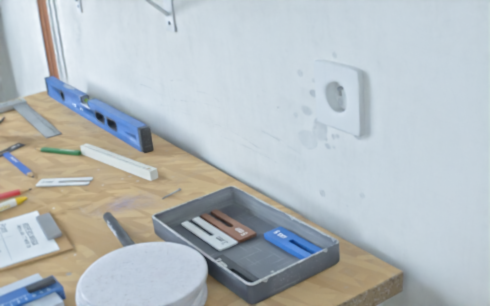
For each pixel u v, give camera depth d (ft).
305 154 2.976
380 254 2.708
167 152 3.965
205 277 2.445
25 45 6.997
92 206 3.347
